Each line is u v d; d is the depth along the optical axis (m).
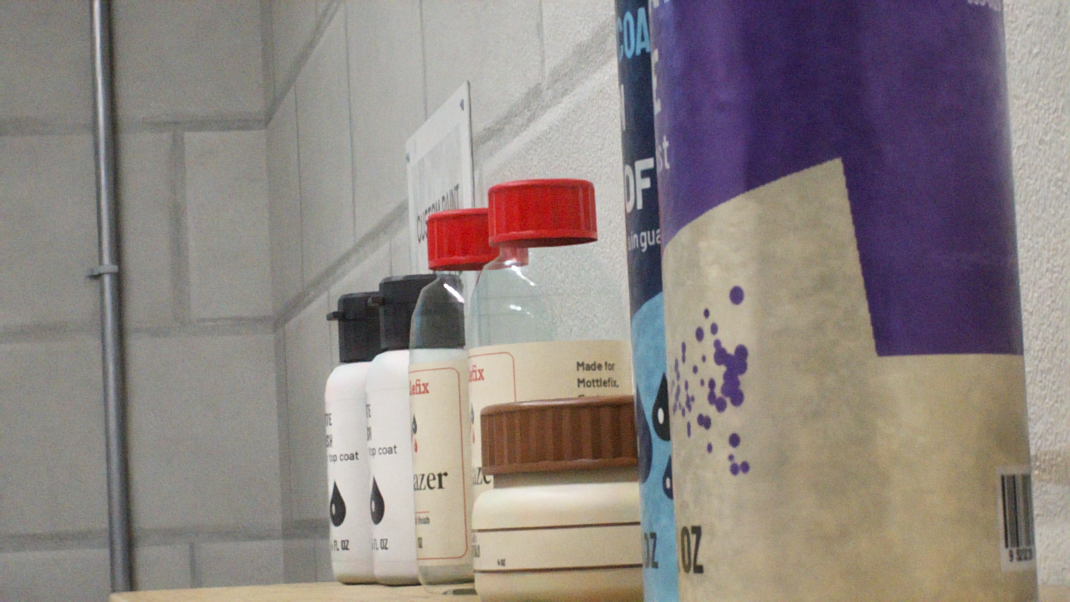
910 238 0.517
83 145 2.946
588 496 0.727
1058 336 0.757
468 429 0.936
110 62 2.957
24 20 2.945
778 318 0.518
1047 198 0.761
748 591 0.520
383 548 1.135
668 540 0.628
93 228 2.941
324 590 1.129
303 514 2.727
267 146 2.960
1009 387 0.528
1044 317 0.767
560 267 1.429
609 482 0.731
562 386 0.864
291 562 2.862
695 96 0.531
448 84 1.762
